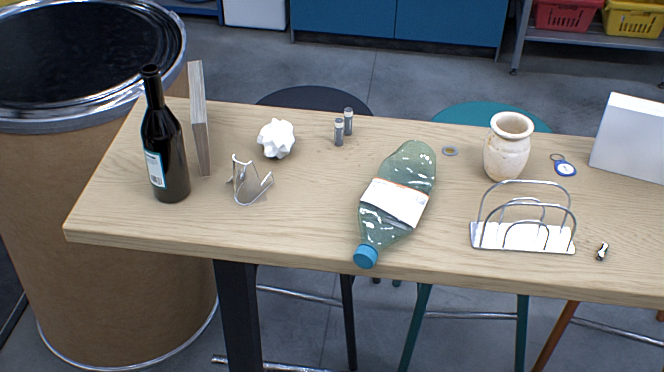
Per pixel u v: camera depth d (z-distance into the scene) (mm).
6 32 1751
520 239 1058
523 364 2077
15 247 1828
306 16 3347
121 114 1562
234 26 3580
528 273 1015
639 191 1148
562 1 3096
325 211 1099
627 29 3175
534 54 3455
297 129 1249
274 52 3418
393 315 2279
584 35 3201
